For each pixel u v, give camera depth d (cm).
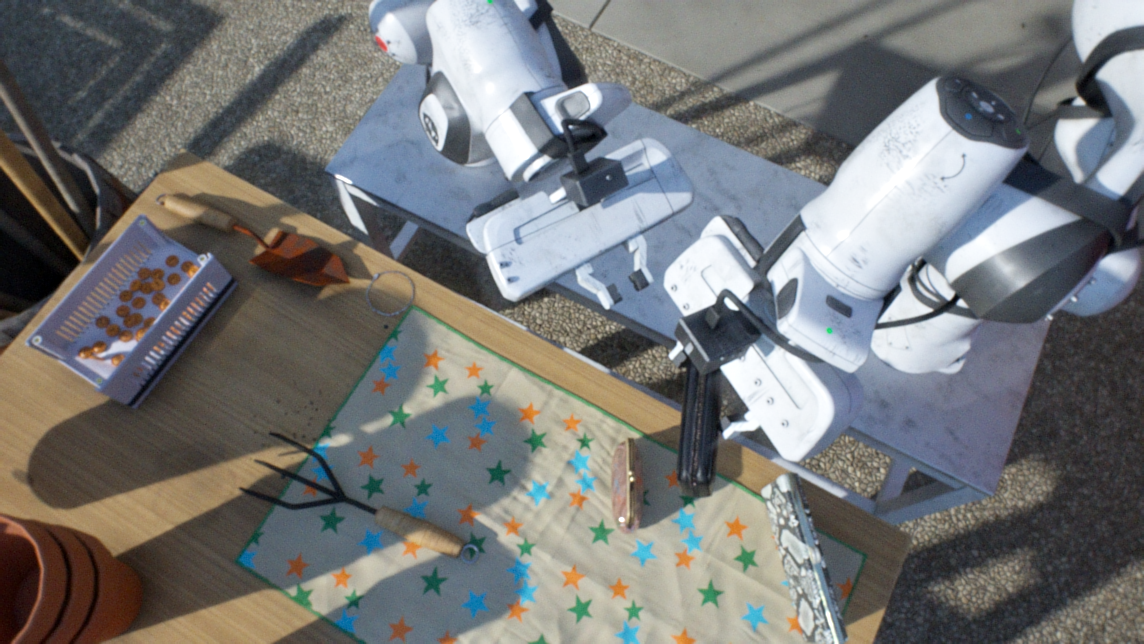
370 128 138.3
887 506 147.5
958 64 218.1
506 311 190.5
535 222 68.6
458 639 93.0
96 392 104.2
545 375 105.3
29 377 105.0
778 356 61.1
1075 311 91.1
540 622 93.7
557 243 68.4
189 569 96.0
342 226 198.9
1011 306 55.3
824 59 218.6
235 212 114.3
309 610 94.3
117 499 99.1
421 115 77.9
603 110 66.1
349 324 107.9
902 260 53.3
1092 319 190.2
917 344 115.5
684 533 97.6
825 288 54.2
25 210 156.6
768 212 132.3
